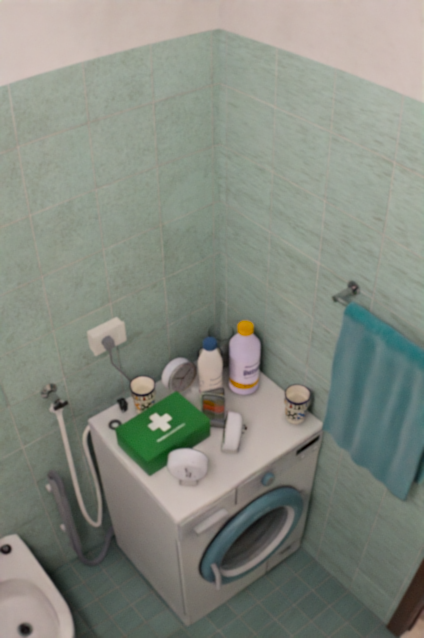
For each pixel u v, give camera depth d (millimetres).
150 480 1976
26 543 2397
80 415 2219
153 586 2536
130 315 2124
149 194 1909
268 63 1644
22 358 1920
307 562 2645
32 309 1851
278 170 1811
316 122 1607
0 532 2264
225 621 2443
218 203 2111
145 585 2571
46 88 1510
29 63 1445
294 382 2210
